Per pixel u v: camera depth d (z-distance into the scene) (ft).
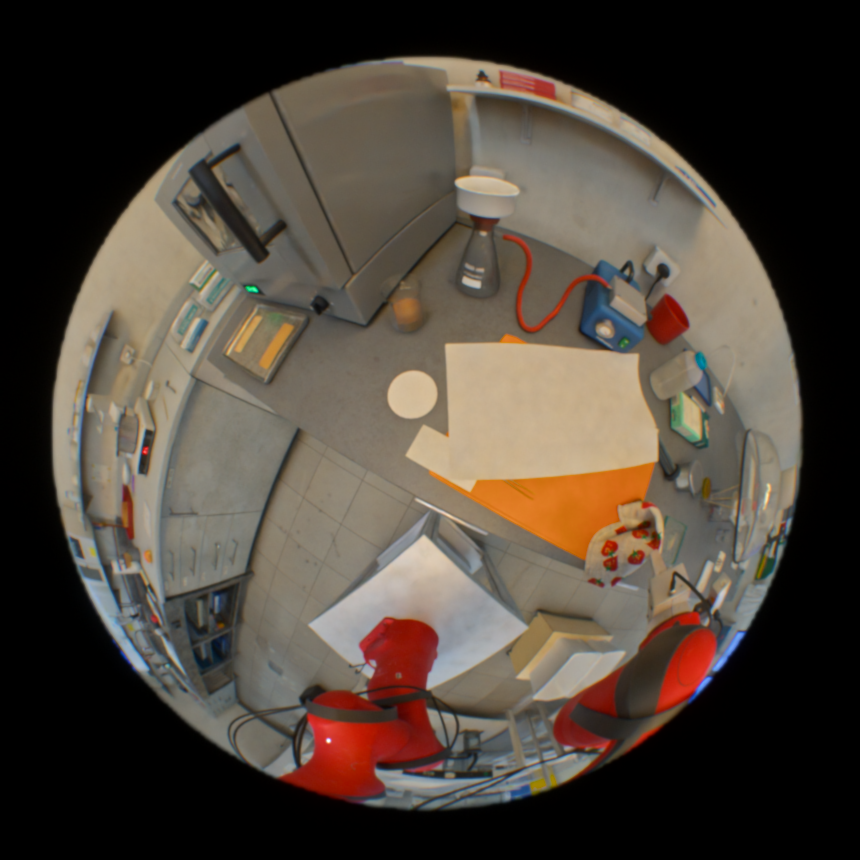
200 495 2.277
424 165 0.778
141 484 1.496
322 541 4.056
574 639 2.420
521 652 2.879
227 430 2.549
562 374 1.263
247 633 3.606
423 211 1.144
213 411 2.202
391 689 0.738
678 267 0.681
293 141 0.201
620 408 1.187
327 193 0.535
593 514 1.091
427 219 1.229
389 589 1.549
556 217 1.193
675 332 1.010
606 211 0.827
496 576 2.441
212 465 2.425
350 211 0.705
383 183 0.705
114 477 1.276
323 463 4.353
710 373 1.129
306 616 3.726
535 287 1.417
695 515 0.940
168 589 1.420
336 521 4.114
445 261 1.524
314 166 0.375
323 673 3.330
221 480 2.668
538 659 2.438
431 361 1.354
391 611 1.507
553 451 1.185
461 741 2.038
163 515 1.567
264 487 3.790
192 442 1.979
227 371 1.535
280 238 0.675
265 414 3.211
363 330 1.444
